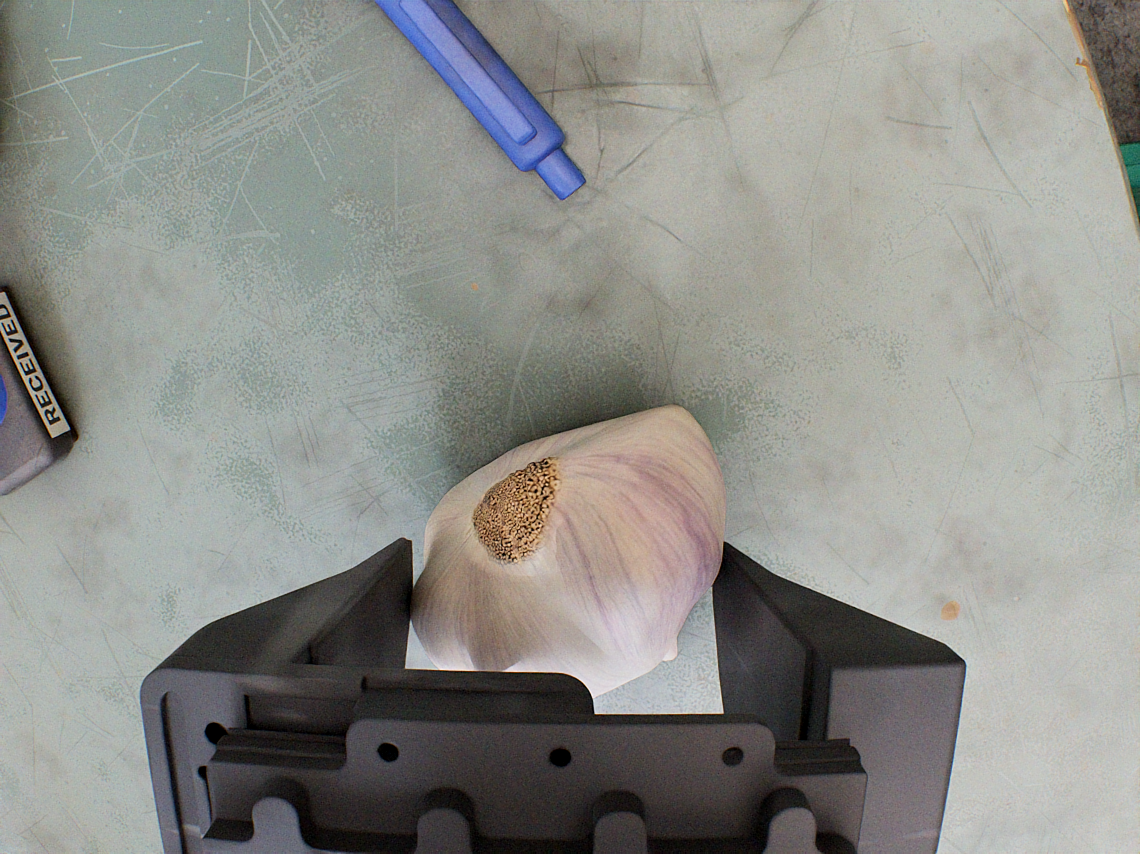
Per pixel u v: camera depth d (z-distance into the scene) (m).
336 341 0.227
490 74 0.198
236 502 0.239
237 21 0.209
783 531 0.230
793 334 0.218
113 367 0.233
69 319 0.231
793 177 0.210
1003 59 0.198
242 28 0.209
